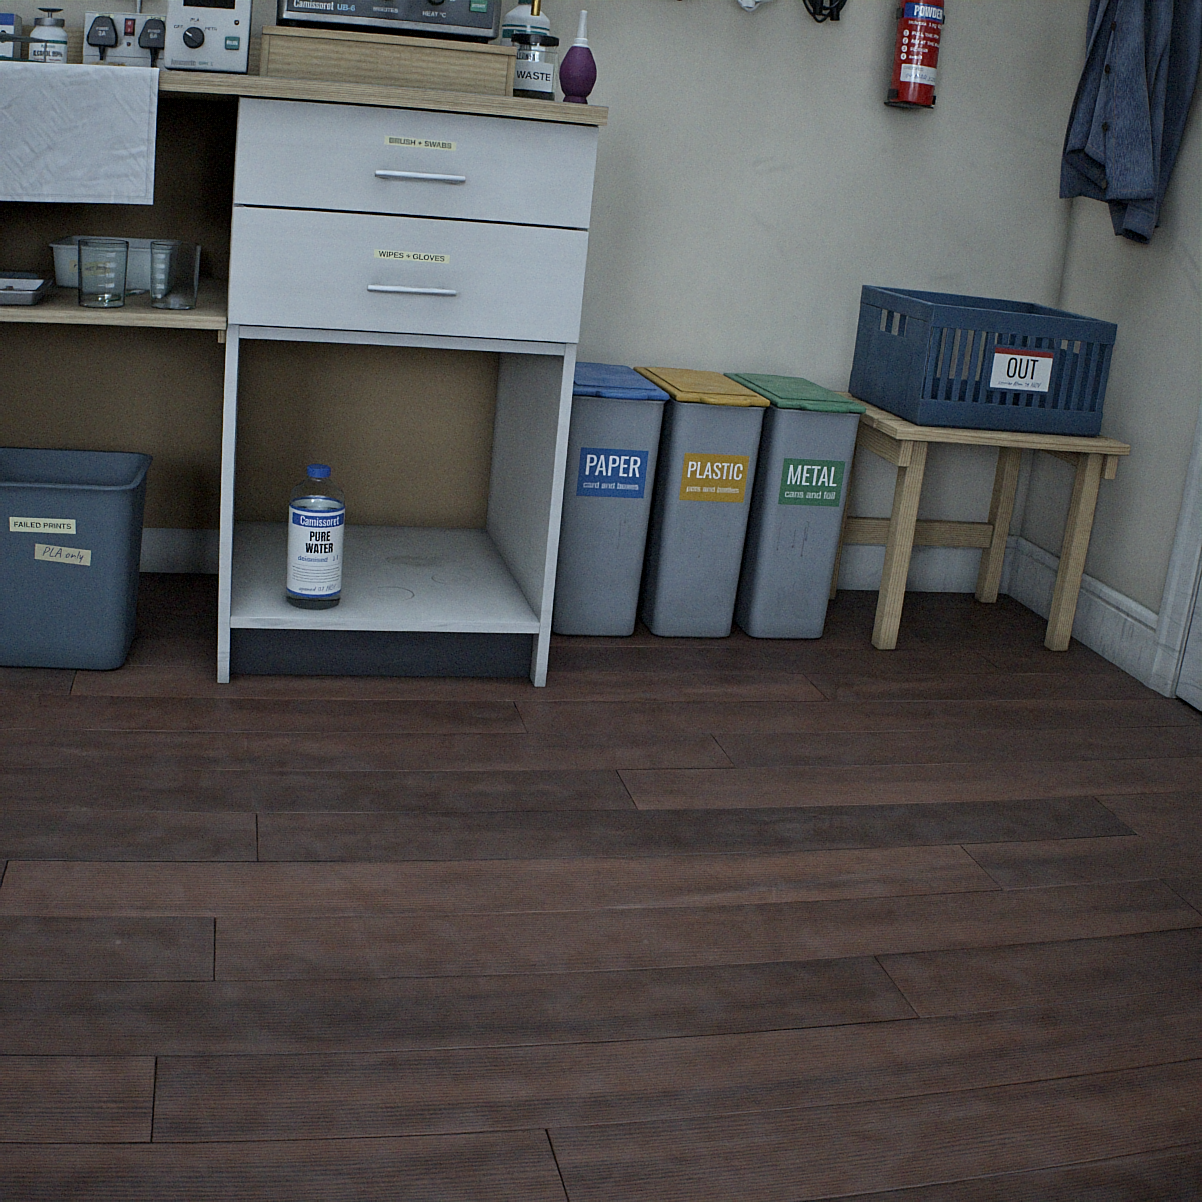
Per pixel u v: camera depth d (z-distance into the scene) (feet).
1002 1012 4.872
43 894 4.988
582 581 8.247
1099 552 9.108
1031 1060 4.592
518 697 7.346
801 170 8.931
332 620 7.149
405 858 5.578
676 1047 4.530
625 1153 3.991
